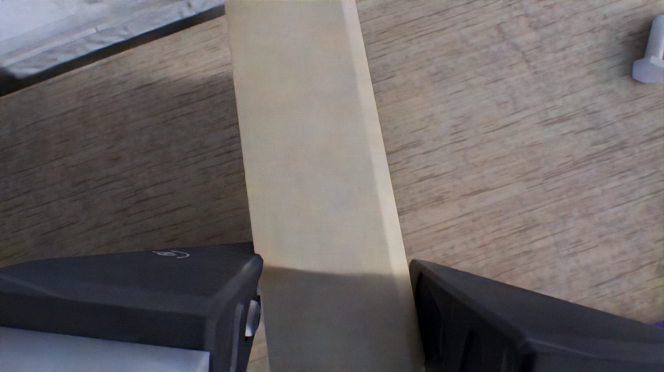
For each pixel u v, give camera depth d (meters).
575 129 0.174
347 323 0.081
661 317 0.158
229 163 0.183
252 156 0.089
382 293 0.081
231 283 0.057
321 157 0.088
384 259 0.083
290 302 0.082
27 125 0.194
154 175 0.184
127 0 0.207
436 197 0.173
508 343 0.050
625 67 0.178
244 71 0.093
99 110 0.193
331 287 0.082
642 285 0.160
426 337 0.084
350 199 0.086
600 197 0.168
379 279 0.082
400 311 0.081
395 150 0.178
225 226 0.178
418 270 0.096
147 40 0.232
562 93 0.178
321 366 0.080
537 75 0.180
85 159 0.189
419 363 0.080
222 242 0.176
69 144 0.191
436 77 0.183
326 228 0.085
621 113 0.174
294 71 0.092
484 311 0.059
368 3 0.193
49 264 0.054
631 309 0.159
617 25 0.182
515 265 0.166
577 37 0.182
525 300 0.069
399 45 0.188
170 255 0.071
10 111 0.196
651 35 0.175
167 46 0.197
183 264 0.065
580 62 0.180
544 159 0.173
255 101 0.091
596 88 0.177
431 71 0.184
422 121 0.180
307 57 0.092
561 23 0.184
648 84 0.176
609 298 0.161
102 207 0.183
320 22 0.094
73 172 0.188
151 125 0.189
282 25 0.094
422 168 0.176
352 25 0.094
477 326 0.060
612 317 0.063
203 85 0.191
